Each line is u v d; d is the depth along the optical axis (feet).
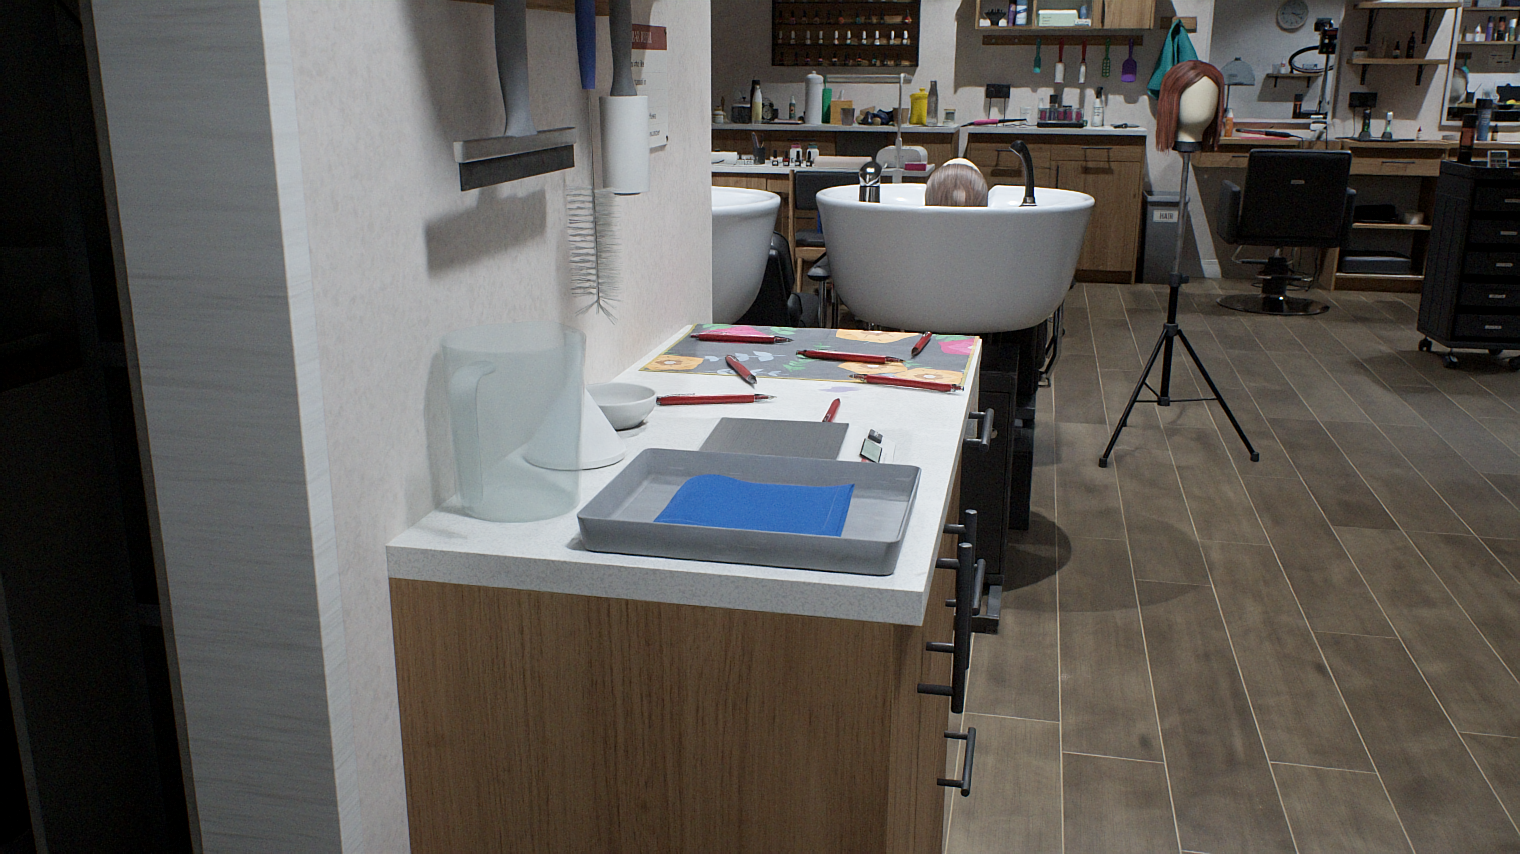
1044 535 11.756
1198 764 7.925
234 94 2.699
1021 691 8.835
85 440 5.627
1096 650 9.458
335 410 3.022
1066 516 12.252
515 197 3.986
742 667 3.183
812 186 19.460
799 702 3.176
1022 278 9.698
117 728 5.946
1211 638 9.665
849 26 26.229
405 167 3.282
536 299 4.207
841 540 3.091
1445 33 24.051
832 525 3.282
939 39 25.950
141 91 2.742
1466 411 16.048
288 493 2.935
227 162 2.744
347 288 3.041
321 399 2.953
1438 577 10.843
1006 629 9.800
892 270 9.776
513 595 3.263
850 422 4.444
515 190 3.982
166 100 2.735
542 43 4.122
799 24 26.247
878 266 9.832
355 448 3.124
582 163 4.551
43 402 5.373
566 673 3.293
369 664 3.259
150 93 2.738
